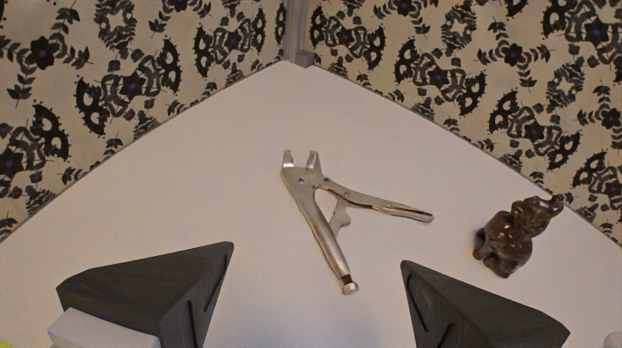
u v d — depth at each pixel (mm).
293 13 495
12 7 154
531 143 384
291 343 234
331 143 414
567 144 341
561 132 340
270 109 453
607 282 288
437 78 433
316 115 455
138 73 324
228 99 461
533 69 323
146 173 340
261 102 463
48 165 268
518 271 300
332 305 262
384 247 310
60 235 263
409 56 440
